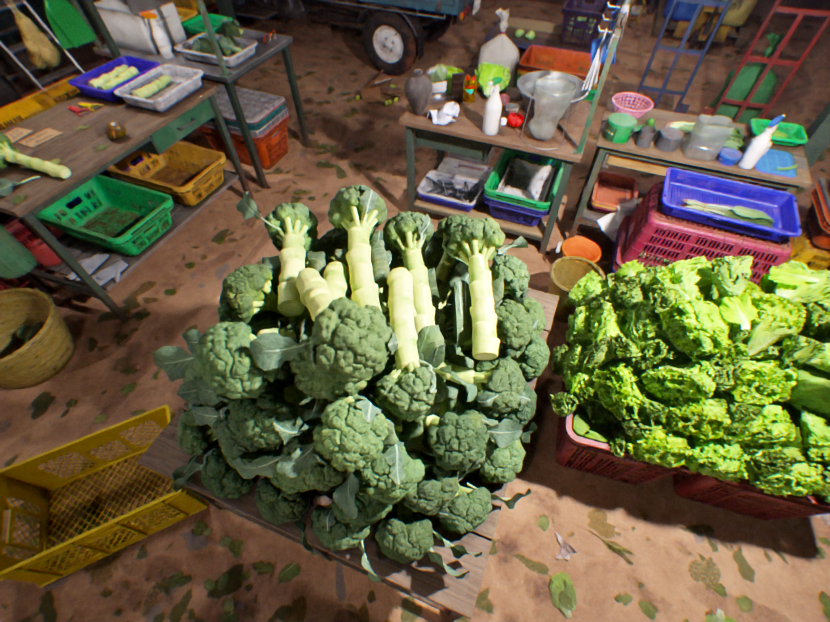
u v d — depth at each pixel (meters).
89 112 2.210
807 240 2.404
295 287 1.069
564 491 1.829
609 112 2.401
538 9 5.621
